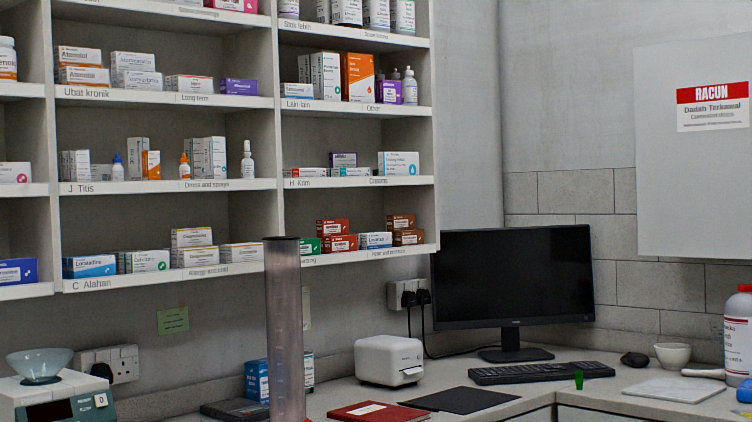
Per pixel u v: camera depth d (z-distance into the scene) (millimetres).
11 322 1980
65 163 1907
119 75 1960
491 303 2848
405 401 2323
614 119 2885
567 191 3025
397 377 2446
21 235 1923
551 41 3044
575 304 2892
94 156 2110
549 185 3076
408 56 2682
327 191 2621
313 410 2269
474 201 3107
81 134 2087
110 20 2082
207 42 2331
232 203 2362
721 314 2661
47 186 1809
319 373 2586
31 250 1890
